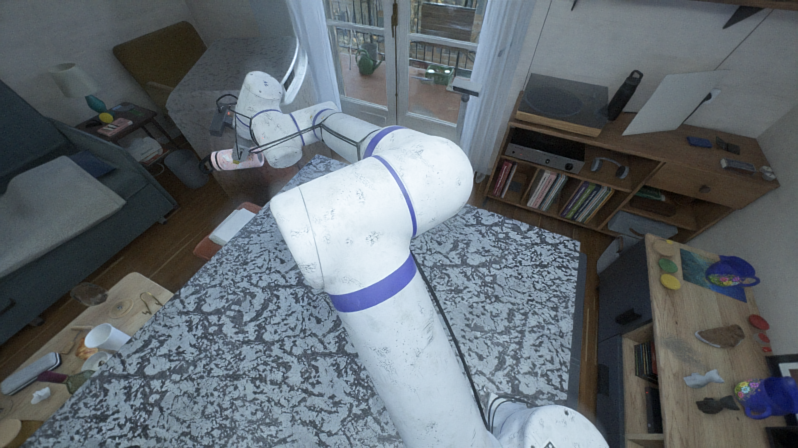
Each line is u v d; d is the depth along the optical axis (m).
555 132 1.484
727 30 1.253
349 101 2.479
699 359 1.008
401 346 0.353
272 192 1.976
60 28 1.898
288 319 0.938
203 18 2.528
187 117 1.485
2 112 1.696
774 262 1.174
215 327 0.924
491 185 2.105
